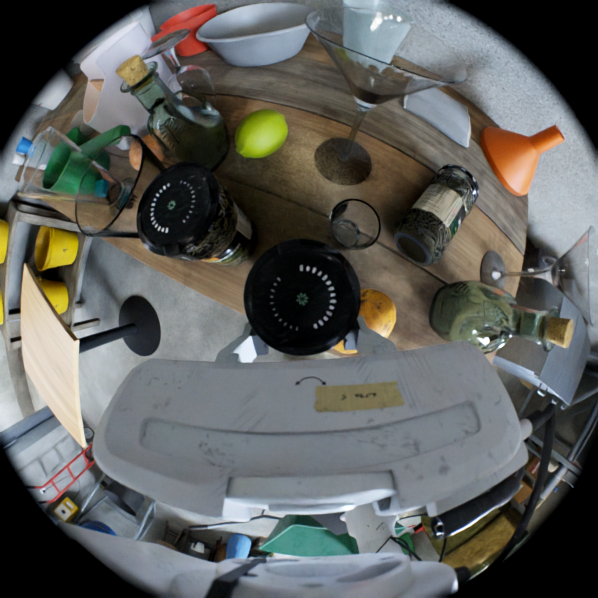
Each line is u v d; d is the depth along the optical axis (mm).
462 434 53
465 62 131
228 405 76
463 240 245
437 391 71
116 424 56
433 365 84
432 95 209
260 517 932
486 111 212
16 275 445
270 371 92
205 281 251
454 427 57
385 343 112
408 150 234
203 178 107
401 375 82
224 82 220
